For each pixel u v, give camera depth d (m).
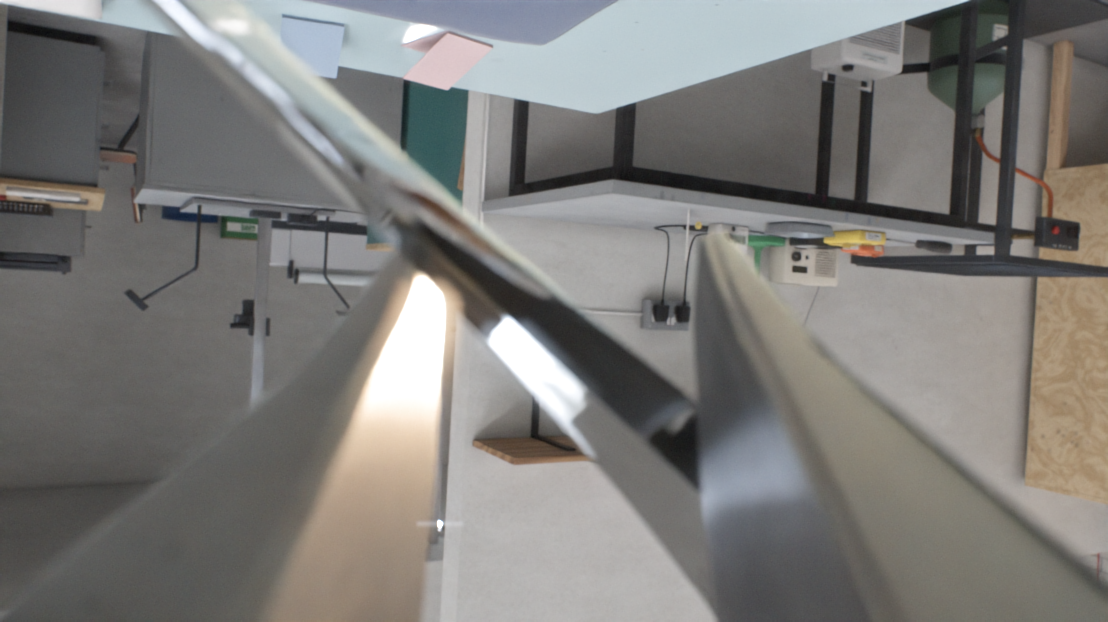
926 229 2.023
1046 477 3.189
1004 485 3.264
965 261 2.345
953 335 3.073
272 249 5.807
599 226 2.290
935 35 2.574
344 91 3.644
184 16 0.065
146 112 3.364
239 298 7.793
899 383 2.933
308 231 5.925
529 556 2.219
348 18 0.679
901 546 0.050
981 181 3.122
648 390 0.092
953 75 2.508
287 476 0.056
